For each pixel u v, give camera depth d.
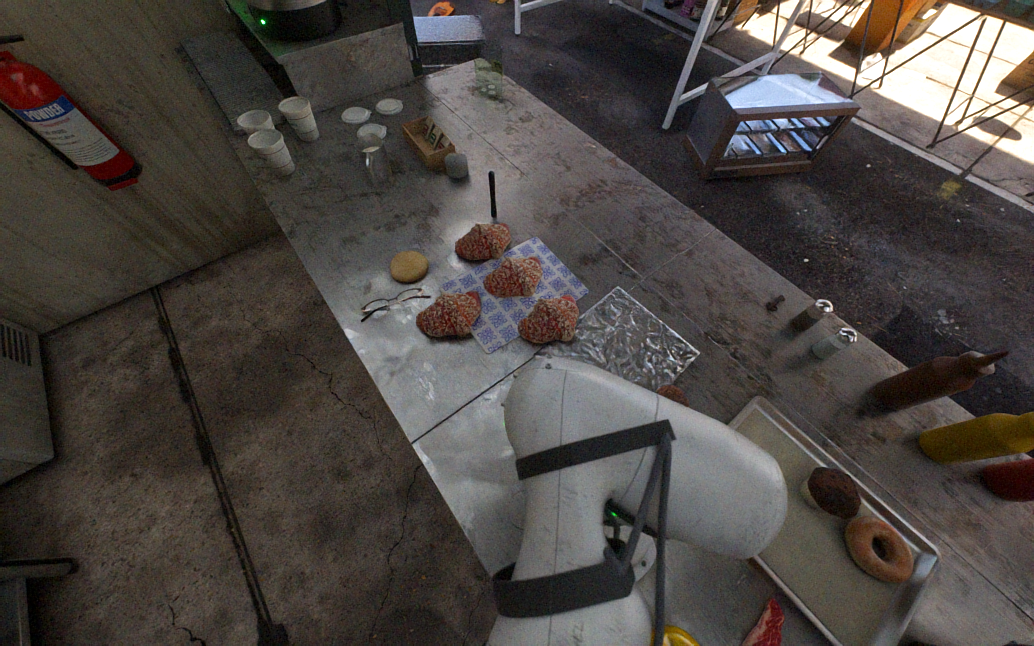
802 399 0.726
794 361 0.768
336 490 1.443
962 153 2.712
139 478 1.445
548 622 0.247
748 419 0.697
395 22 1.137
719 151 2.251
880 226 2.292
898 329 1.905
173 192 1.649
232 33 1.375
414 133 1.107
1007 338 1.897
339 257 0.873
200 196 1.724
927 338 1.883
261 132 0.966
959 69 3.377
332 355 1.737
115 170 1.356
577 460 0.286
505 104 1.226
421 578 1.308
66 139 1.228
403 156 1.072
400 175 1.029
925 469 0.664
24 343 1.588
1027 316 1.972
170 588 1.273
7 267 1.482
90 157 1.291
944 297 2.021
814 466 0.657
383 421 1.587
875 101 3.049
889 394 0.707
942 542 0.606
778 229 2.252
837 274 2.083
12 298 1.558
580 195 1.009
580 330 0.791
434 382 0.721
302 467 1.483
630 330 0.794
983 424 0.593
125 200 1.565
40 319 1.670
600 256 0.899
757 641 0.526
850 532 0.585
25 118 1.162
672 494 0.286
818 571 0.576
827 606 0.553
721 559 0.584
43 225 1.462
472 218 0.952
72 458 1.475
